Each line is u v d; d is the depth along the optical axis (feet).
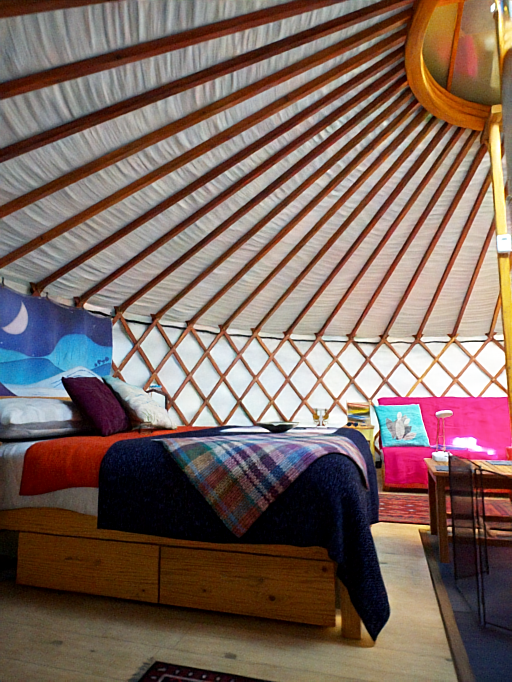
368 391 17.716
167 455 5.848
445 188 12.011
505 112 6.974
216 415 15.005
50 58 5.190
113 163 7.435
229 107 7.442
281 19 6.140
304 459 5.319
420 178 11.633
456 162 11.181
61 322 10.163
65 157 6.978
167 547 5.740
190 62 6.299
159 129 7.342
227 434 7.671
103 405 7.916
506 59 6.979
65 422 7.565
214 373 15.300
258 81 7.354
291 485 5.230
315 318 16.482
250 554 5.442
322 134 9.447
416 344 18.031
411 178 11.582
